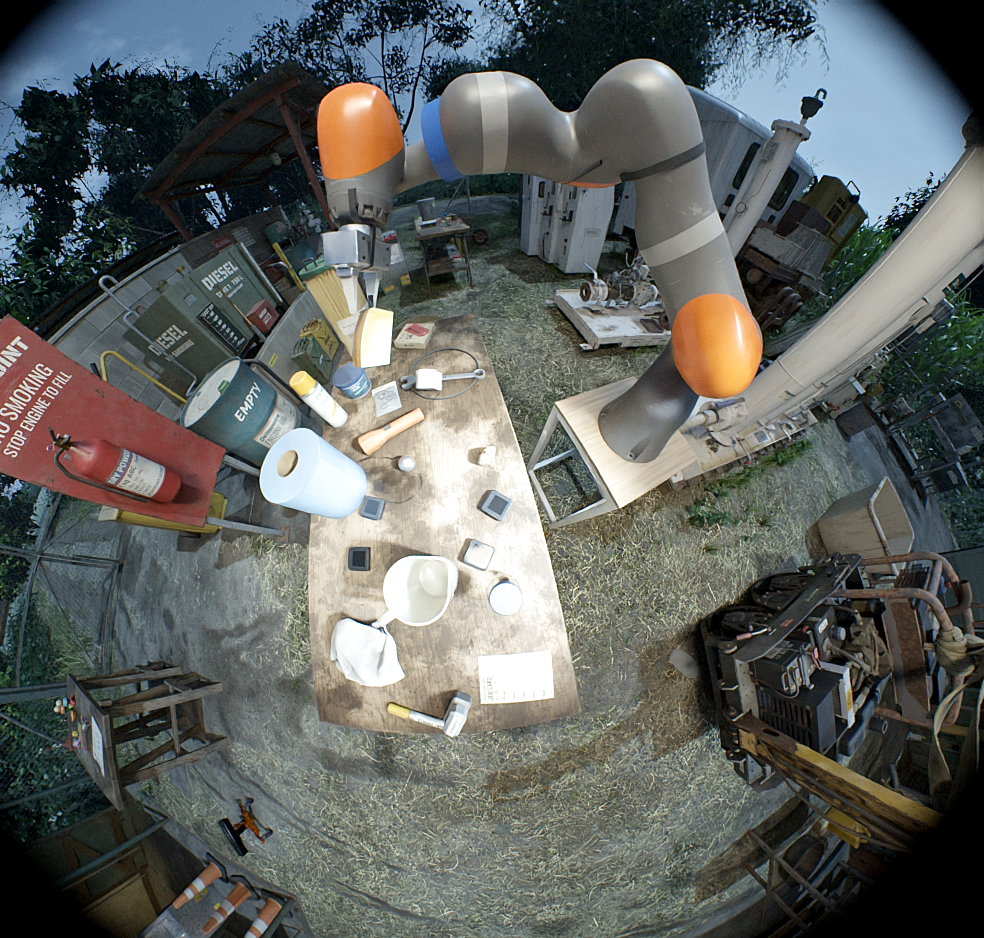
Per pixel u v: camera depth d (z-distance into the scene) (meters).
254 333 1.582
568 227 2.114
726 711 0.323
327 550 0.459
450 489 0.505
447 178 0.221
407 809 0.438
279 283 2.371
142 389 1.016
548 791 0.461
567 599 0.992
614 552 1.070
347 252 0.231
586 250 2.292
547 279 2.628
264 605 1.074
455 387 0.650
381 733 0.699
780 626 0.365
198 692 0.592
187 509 0.677
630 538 1.089
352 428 0.623
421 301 2.587
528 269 2.844
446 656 0.338
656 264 0.237
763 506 0.963
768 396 0.654
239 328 1.393
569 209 1.932
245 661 0.868
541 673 0.302
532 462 1.106
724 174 0.862
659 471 0.528
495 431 0.564
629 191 2.059
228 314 1.269
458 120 0.132
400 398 0.655
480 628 0.360
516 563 0.414
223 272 1.147
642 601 0.911
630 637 0.832
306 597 1.105
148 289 0.926
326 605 0.397
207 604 1.054
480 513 0.472
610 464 0.560
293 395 1.816
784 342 1.376
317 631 0.368
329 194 0.189
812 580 0.421
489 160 0.181
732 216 0.936
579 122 0.134
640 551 1.043
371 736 0.687
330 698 0.293
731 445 0.964
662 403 0.407
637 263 1.703
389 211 0.239
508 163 0.186
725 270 0.169
